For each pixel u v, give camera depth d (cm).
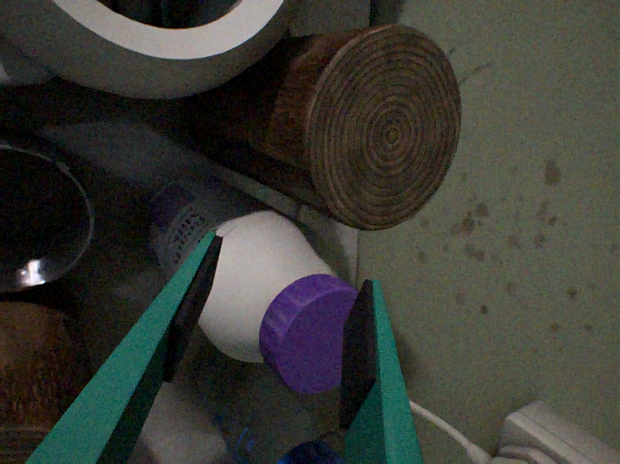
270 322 17.1
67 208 26.9
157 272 30.9
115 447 6.8
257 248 19.2
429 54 18.1
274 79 18.8
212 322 19.6
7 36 16.4
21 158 24.9
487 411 32.3
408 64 17.7
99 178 27.2
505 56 26.4
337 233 37.9
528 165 26.3
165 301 8.7
